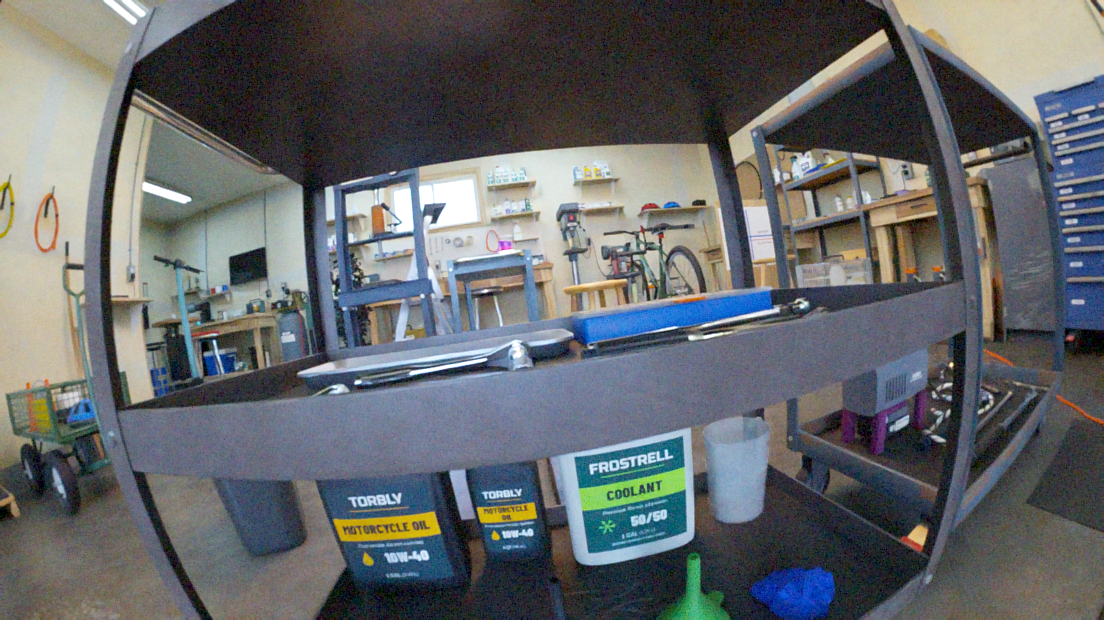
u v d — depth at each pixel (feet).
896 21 0.694
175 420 0.501
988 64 3.147
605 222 16.336
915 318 0.698
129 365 5.117
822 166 8.322
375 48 0.891
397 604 1.381
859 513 1.939
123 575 1.205
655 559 1.598
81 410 2.271
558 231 16.100
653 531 1.612
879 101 1.529
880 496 2.010
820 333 0.654
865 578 1.014
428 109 1.351
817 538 1.395
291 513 2.414
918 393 1.962
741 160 13.624
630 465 1.590
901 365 1.909
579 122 1.714
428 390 0.568
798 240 10.396
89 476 2.645
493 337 2.002
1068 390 1.569
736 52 1.129
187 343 5.043
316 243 1.884
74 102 2.474
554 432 0.594
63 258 3.088
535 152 15.890
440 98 1.288
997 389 1.810
